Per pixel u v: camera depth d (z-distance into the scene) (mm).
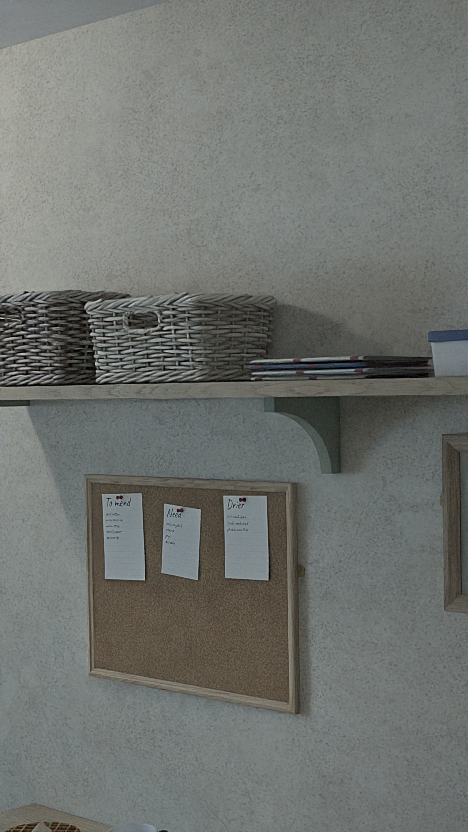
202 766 3033
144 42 3099
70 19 3179
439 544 2602
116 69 3162
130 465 3162
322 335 2778
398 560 2666
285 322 2842
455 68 2551
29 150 3376
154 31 3077
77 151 3258
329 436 2726
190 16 3001
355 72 2706
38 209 3358
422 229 2610
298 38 2800
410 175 2625
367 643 2721
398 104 2639
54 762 3370
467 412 2554
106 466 3217
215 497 2970
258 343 2787
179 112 3031
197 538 3006
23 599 3433
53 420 3339
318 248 2779
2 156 3447
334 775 2785
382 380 2358
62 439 3319
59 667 3348
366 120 2691
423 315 2614
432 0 2581
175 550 3052
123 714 3199
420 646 2637
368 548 2714
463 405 2559
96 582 3232
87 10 3106
